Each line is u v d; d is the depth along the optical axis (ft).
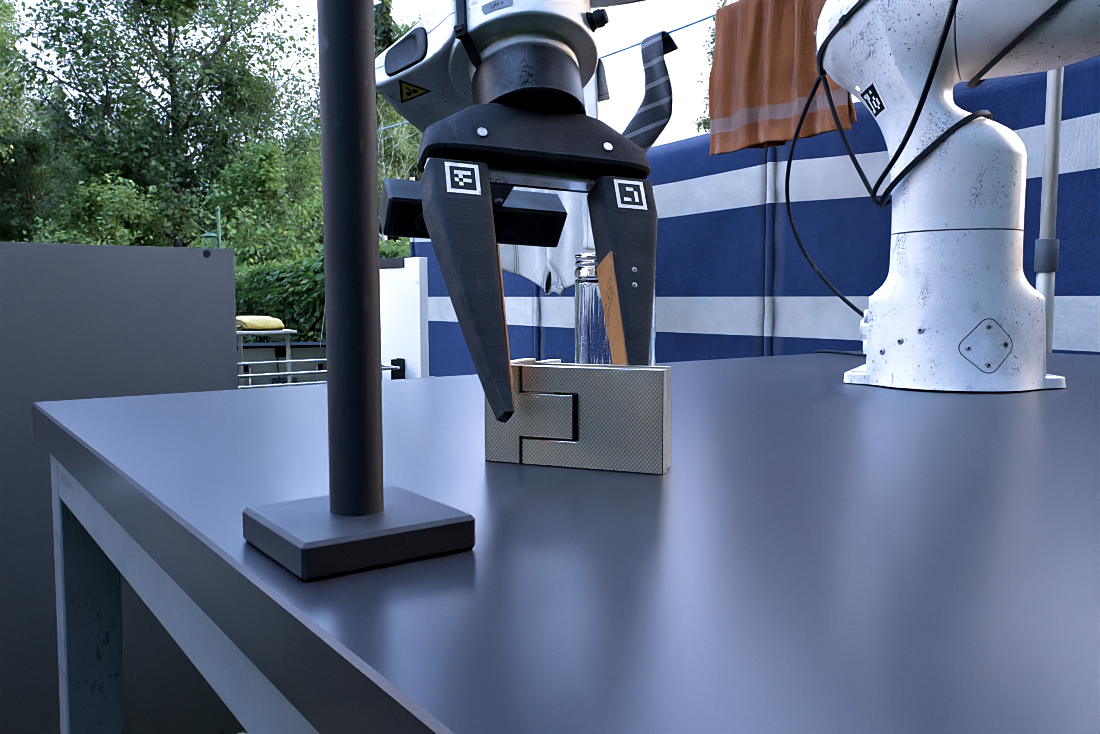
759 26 5.950
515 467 1.462
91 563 2.347
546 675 0.664
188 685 4.279
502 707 0.614
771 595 0.839
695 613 0.792
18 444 3.810
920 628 0.759
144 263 4.050
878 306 2.751
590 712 0.606
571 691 0.638
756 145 6.113
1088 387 2.692
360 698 0.688
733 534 1.052
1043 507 1.187
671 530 1.070
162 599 1.382
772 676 0.663
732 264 7.934
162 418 2.064
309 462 1.513
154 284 4.079
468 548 0.985
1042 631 0.754
